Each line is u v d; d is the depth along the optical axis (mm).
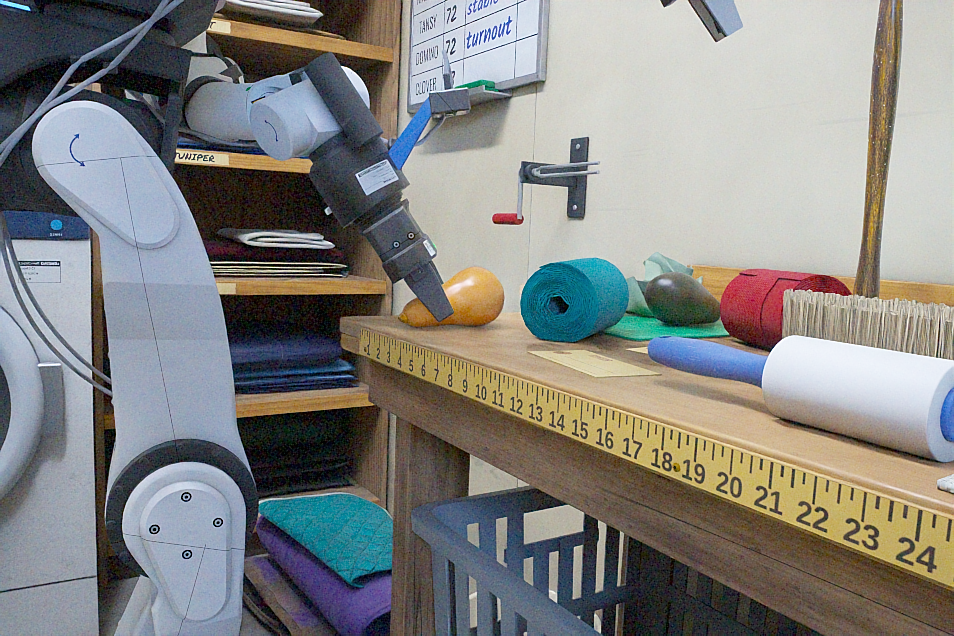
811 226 1023
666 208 1251
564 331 755
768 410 480
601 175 1386
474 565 752
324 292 2026
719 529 455
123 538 704
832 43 988
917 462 373
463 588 803
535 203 1562
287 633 1544
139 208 658
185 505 692
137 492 683
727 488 407
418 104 1833
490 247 1711
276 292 1957
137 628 734
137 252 670
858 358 403
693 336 818
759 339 749
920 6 888
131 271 670
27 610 1470
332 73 743
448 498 936
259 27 1856
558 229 1499
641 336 797
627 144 1326
